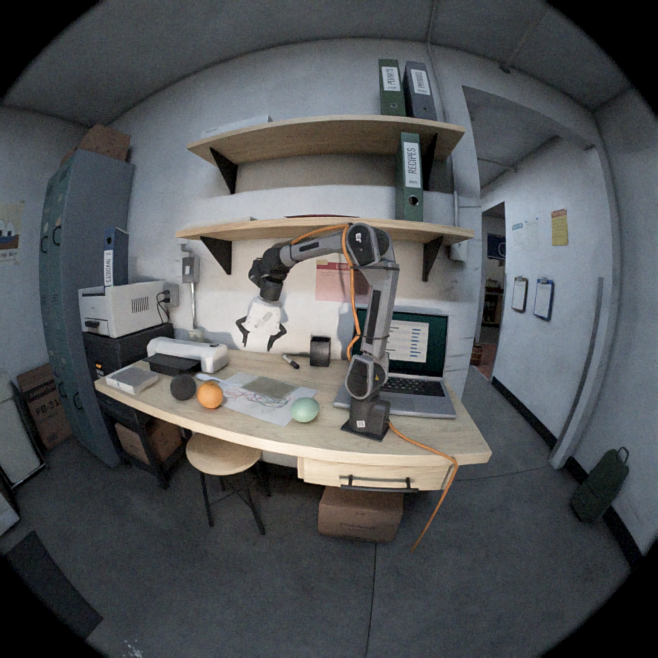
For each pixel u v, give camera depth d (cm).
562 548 38.6
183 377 58.0
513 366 193.0
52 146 58.3
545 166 114.2
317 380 79.5
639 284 47.1
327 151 80.4
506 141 127.8
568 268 114.1
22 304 72.1
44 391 85.8
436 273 86.2
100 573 30.1
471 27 33.5
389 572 61.4
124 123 91.5
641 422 36.8
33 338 83.1
